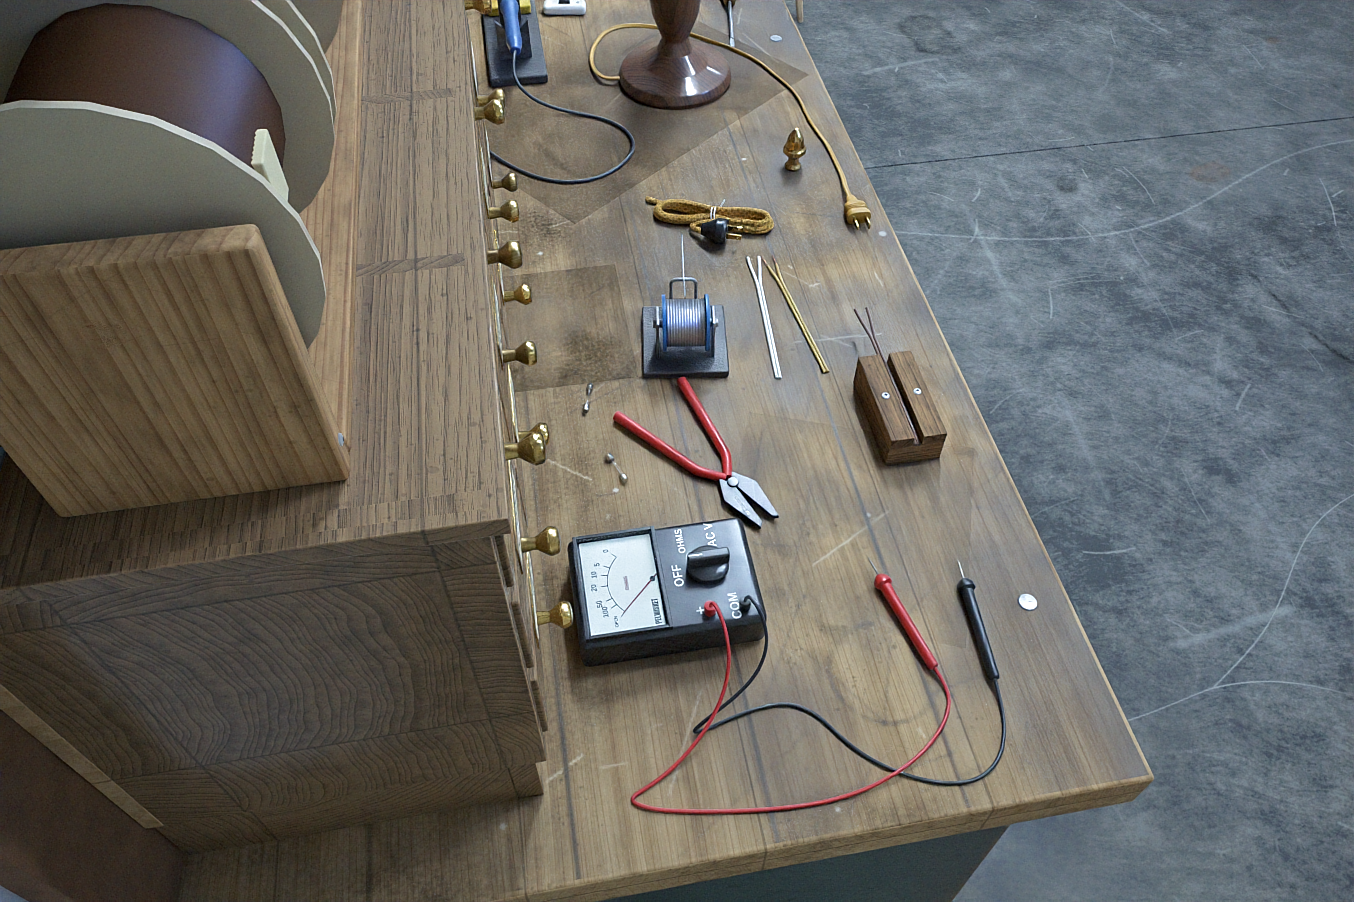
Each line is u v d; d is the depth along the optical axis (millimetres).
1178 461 2039
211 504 434
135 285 343
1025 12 3137
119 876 582
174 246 340
